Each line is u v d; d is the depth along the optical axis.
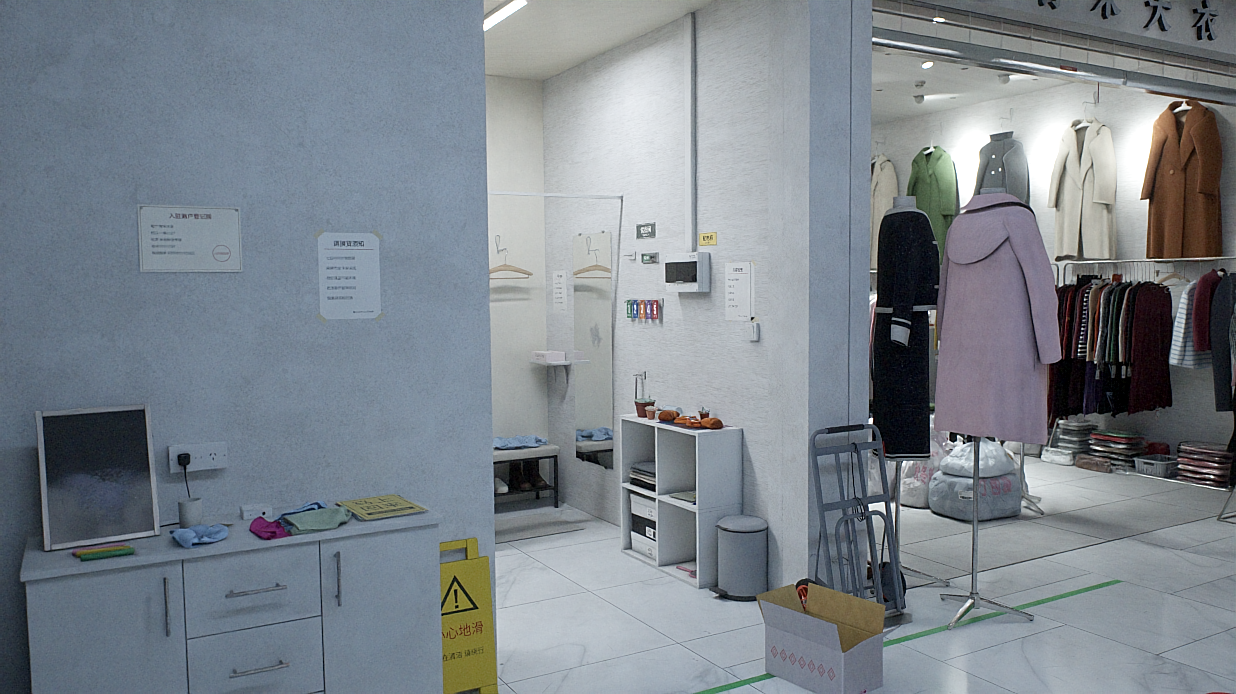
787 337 4.408
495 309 6.574
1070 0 5.051
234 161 3.035
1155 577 4.830
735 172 4.759
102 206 2.858
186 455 2.960
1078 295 7.730
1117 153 8.013
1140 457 7.450
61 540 2.674
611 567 5.111
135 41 2.876
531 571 5.056
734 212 4.782
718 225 4.906
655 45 5.352
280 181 3.108
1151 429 7.866
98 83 2.834
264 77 3.065
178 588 2.647
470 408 3.486
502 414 6.647
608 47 5.743
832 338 4.350
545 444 6.527
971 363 4.018
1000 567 5.029
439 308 3.405
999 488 6.002
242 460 3.100
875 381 4.627
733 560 4.533
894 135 10.174
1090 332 7.610
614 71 5.767
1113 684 3.555
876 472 6.643
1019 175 8.635
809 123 4.209
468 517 3.507
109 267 2.877
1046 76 5.246
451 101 3.382
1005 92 8.724
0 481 2.769
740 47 4.678
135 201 2.901
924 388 4.474
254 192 3.070
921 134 9.850
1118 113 7.989
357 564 2.895
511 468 6.561
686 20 5.016
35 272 2.782
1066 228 8.204
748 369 4.741
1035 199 8.717
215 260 3.021
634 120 5.589
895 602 4.311
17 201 2.750
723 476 4.759
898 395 4.473
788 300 4.390
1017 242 3.870
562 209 6.468
